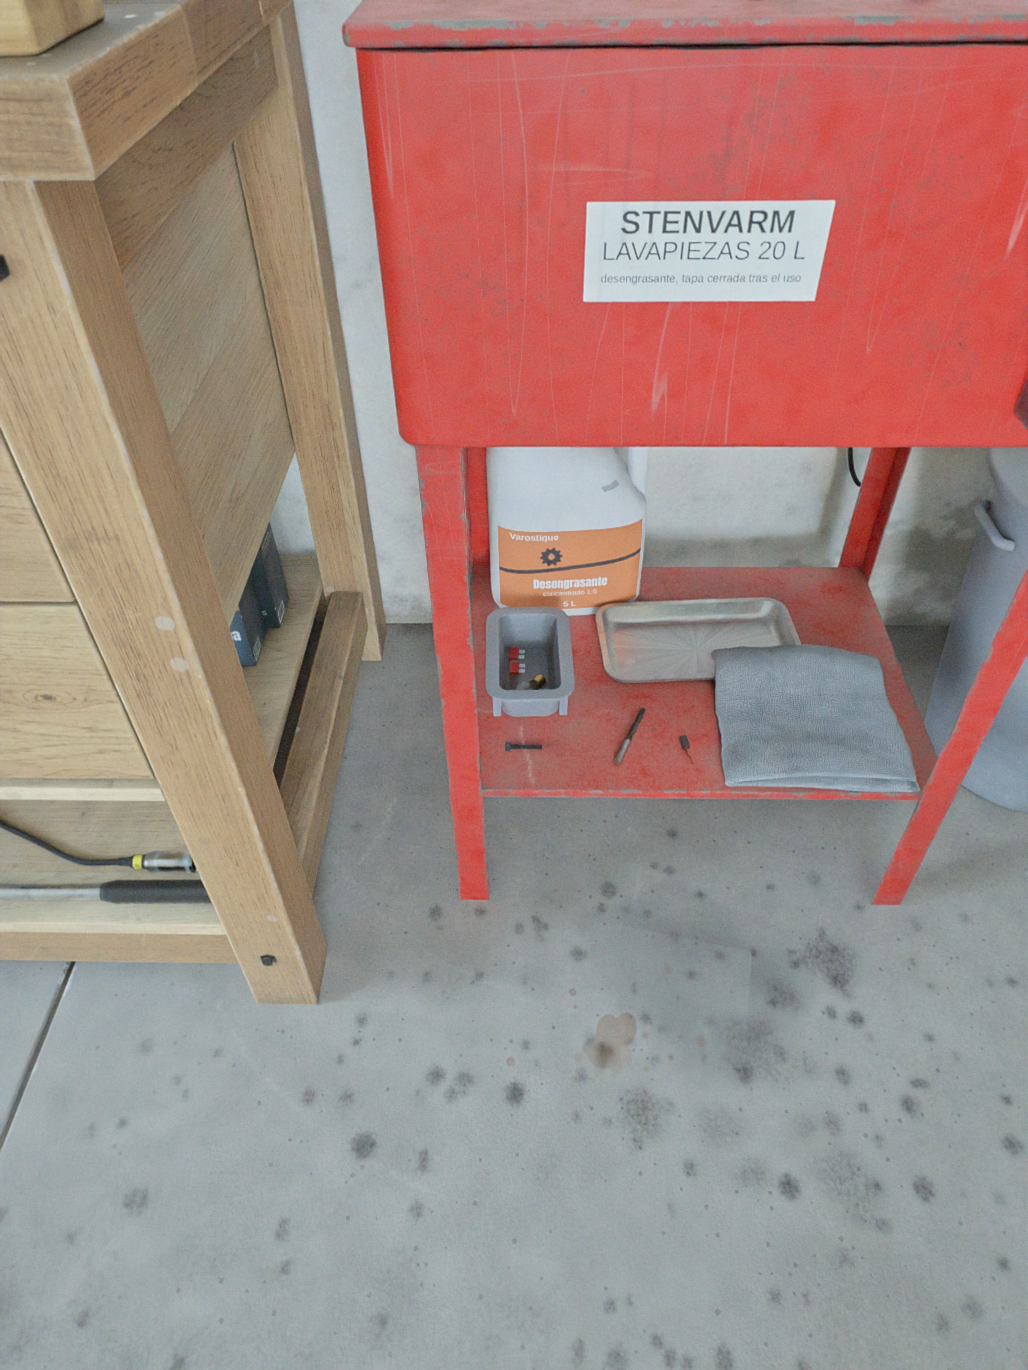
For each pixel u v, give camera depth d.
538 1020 1.028
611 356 0.632
